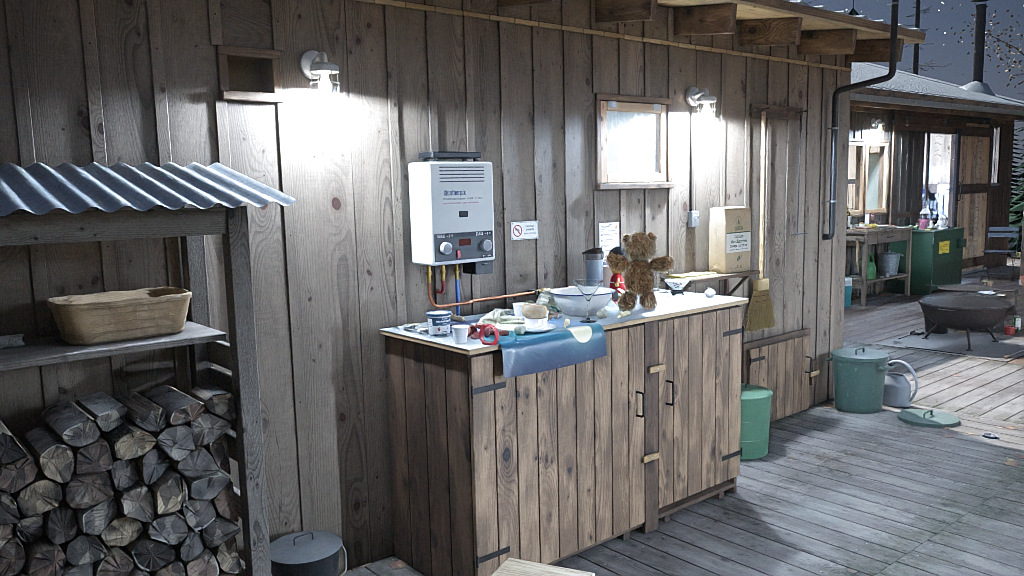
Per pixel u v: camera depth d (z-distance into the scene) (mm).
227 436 2651
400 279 3259
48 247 2456
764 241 4909
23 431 2454
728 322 3756
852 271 10225
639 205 4156
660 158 4231
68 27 2441
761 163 4724
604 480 3296
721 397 3770
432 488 3072
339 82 3025
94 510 2228
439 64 3303
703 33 4077
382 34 3124
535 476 3045
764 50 4744
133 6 2551
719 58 4478
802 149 5093
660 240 4285
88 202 1999
